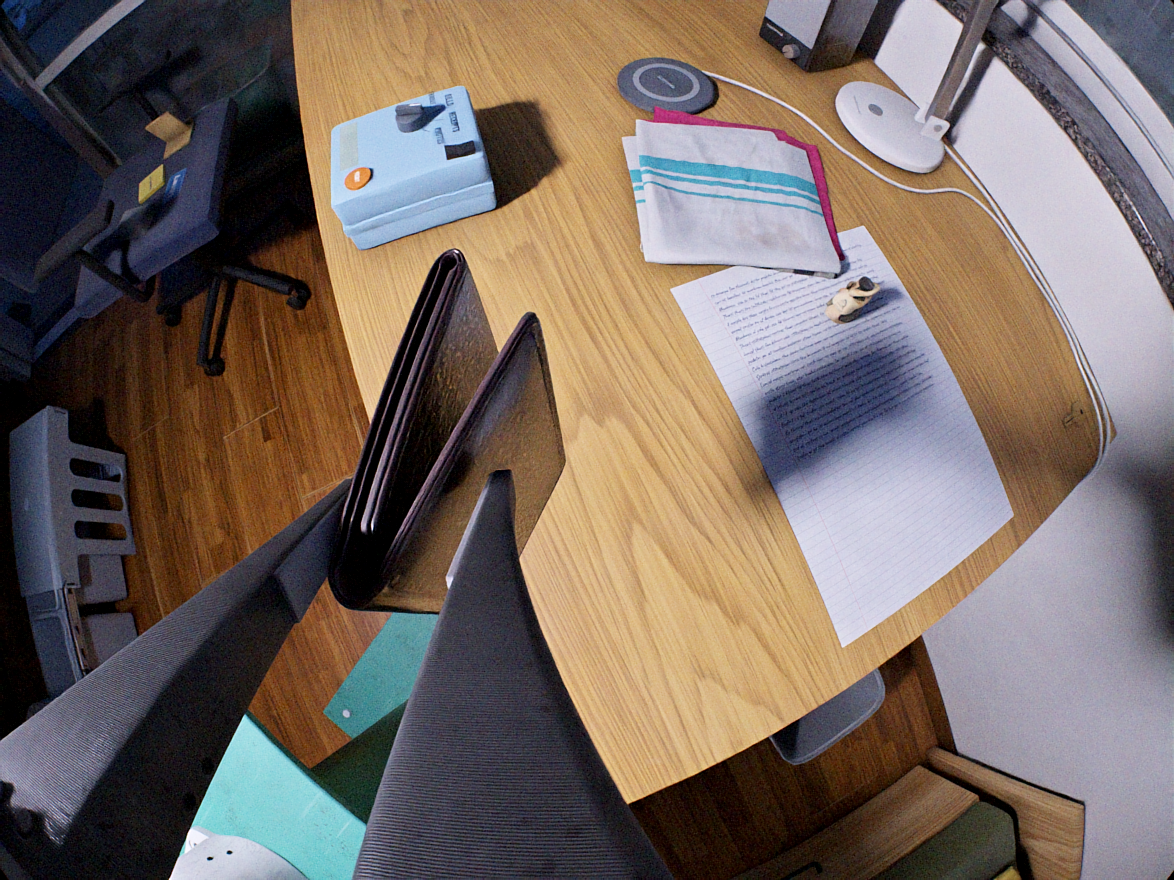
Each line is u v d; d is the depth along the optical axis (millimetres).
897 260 395
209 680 53
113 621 888
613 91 437
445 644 58
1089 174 287
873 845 722
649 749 304
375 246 391
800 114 433
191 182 742
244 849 254
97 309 729
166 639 54
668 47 459
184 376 1159
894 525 339
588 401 360
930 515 341
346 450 1114
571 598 329
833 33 394
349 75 453
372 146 335
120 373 1164
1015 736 644
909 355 372
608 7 481
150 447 1109
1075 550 474
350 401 1141
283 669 989
